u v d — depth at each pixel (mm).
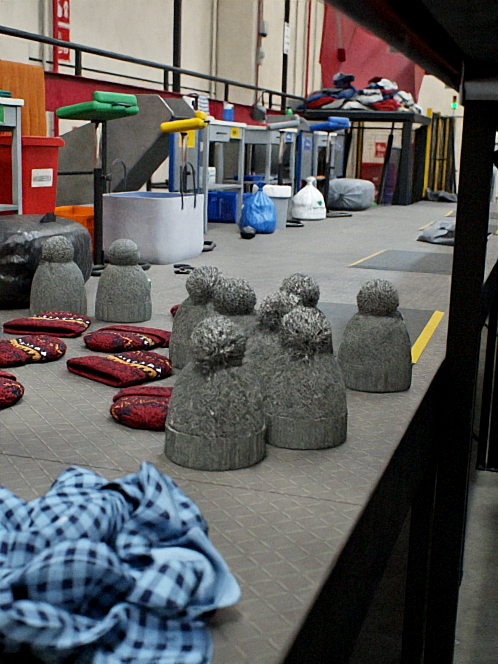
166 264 4578
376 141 18340
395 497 1570
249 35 12212
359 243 5923
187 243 4754
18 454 1747
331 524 1467
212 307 2429
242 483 1633
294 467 1723
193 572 1122
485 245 2147
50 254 3085
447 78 1572
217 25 12318
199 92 11949
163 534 1225
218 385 1680
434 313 3360
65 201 5916
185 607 1090
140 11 10081
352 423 2013
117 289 3039
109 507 1228
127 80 9926
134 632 1086
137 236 4541
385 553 1556
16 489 1572
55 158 4440
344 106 10335
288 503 1548
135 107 4249
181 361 2438
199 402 1679
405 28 1057
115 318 3054
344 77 10668
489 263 5056
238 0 12175
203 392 1681
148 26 10308
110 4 9403
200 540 1210
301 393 1809
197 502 1540
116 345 2598
